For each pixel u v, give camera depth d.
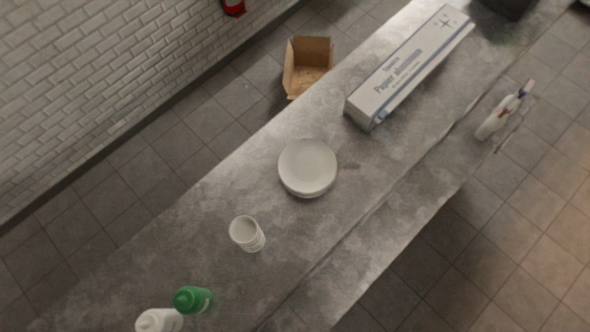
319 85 1.114
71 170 2.466
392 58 1.036
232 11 2.324
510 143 2.583
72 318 0.877
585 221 2.361
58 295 2.264
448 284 2.234
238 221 0.806
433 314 2.172
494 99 1.689
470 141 1.611
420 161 1.079
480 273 2.254
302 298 1.379
